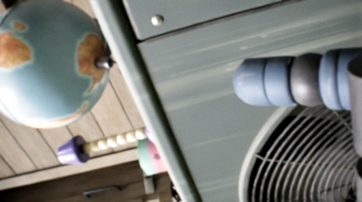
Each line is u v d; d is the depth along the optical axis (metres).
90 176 1.569
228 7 0.341
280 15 0.349
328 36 0.366
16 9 0.534
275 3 0.342
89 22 0.583
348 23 0.358
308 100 0.106
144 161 0.549
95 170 1.583
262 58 0.118
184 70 0.382
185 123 0.428
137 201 1.413
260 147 0.450
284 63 0.110
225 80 0.393
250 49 0.371
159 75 0.384
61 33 0.525
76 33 0.543
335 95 0.098
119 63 0.369
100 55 0.584
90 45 0.562
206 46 0.366
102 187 1.457
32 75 0.506
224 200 0.526
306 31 0.362
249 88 0.117
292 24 0.356
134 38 0.359
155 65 0.376
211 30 0.355
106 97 1.183
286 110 0.415
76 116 0.598
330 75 0.097
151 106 0.402
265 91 0.114
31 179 1.397
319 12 0.349
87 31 0.565
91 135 1.283
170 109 0.413
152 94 0.395
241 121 0.432
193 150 0.456
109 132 1.278
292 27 0.358
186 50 0.368
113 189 1.493
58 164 1.366
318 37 0.367
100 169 1.580
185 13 0.342
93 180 1.550
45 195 1.563
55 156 1.338
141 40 0.364
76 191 1.535
